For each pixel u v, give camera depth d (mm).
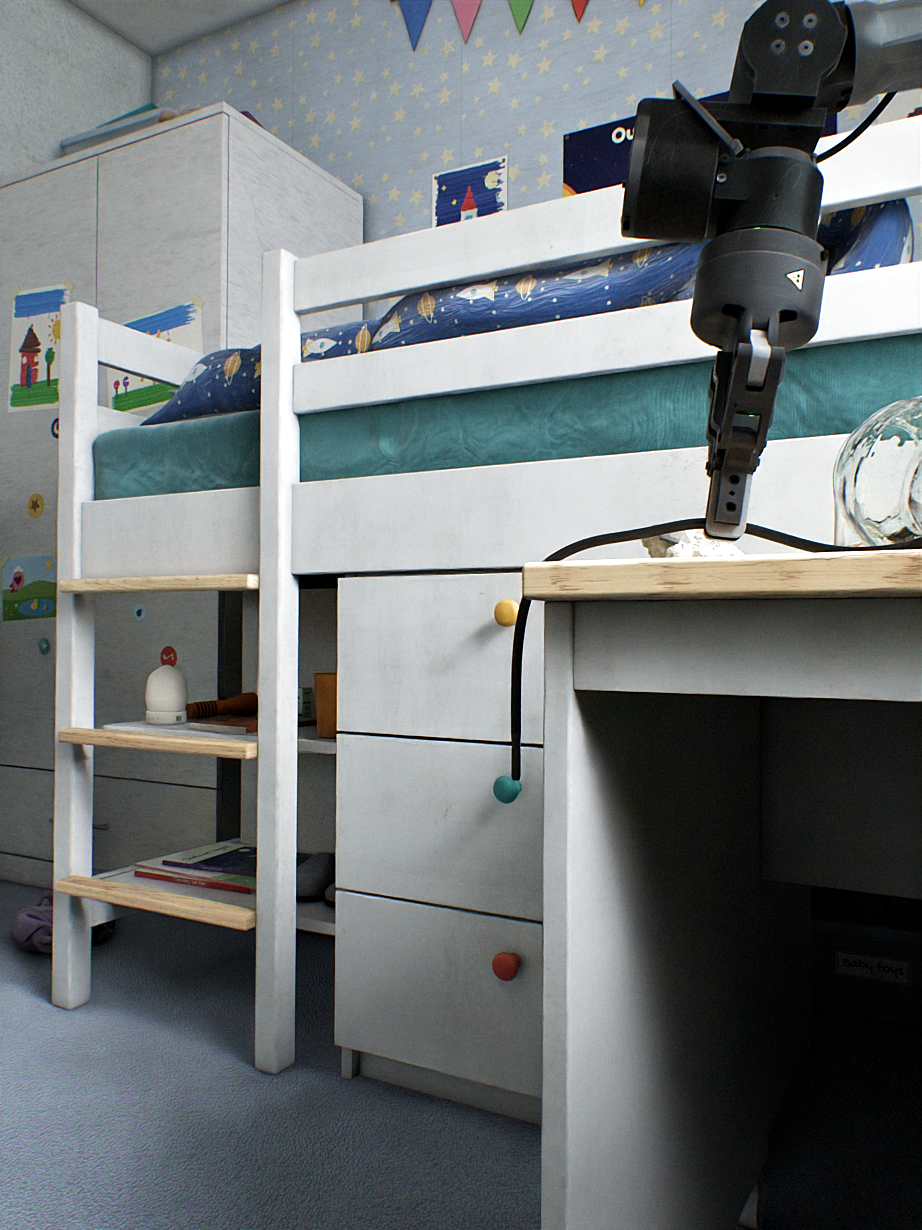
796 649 517
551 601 584
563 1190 574
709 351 1094
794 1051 1346
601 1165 620
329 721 1440
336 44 2597
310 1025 1527
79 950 1596
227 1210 1038
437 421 1291
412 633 1281
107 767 2218
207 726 1560
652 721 711
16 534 2388
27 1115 1239
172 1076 1350
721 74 2089
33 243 2373
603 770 624
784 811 1015
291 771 1383
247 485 1459
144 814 2157
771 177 566
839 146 631
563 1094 574
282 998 1365
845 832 986
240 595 2117
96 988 1679
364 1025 1309
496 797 1183
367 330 1576
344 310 2453
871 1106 1276
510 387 1231
